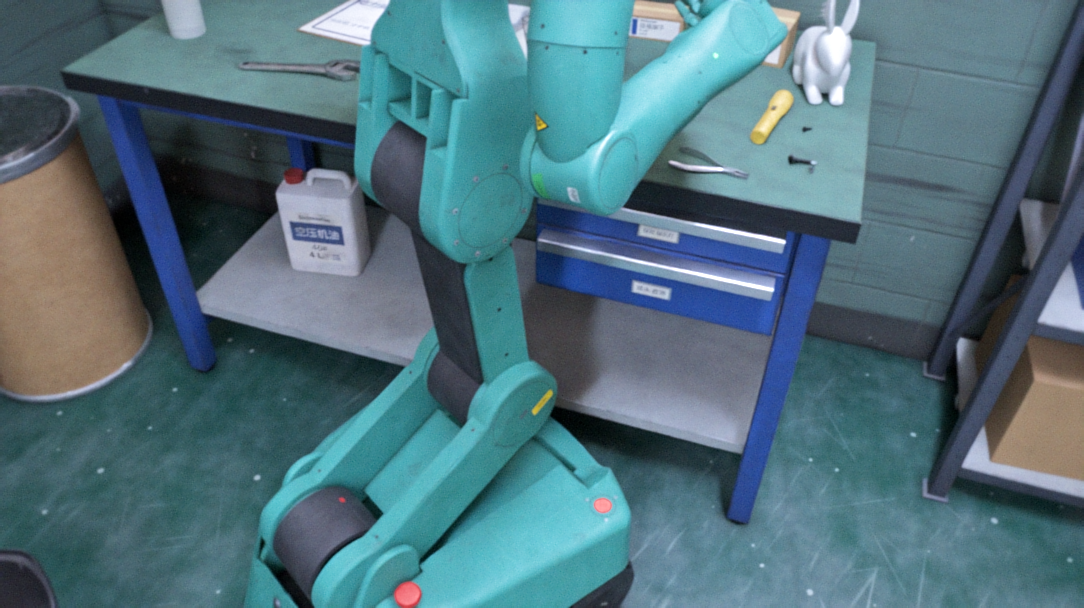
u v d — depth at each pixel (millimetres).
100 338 2093
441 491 1321
